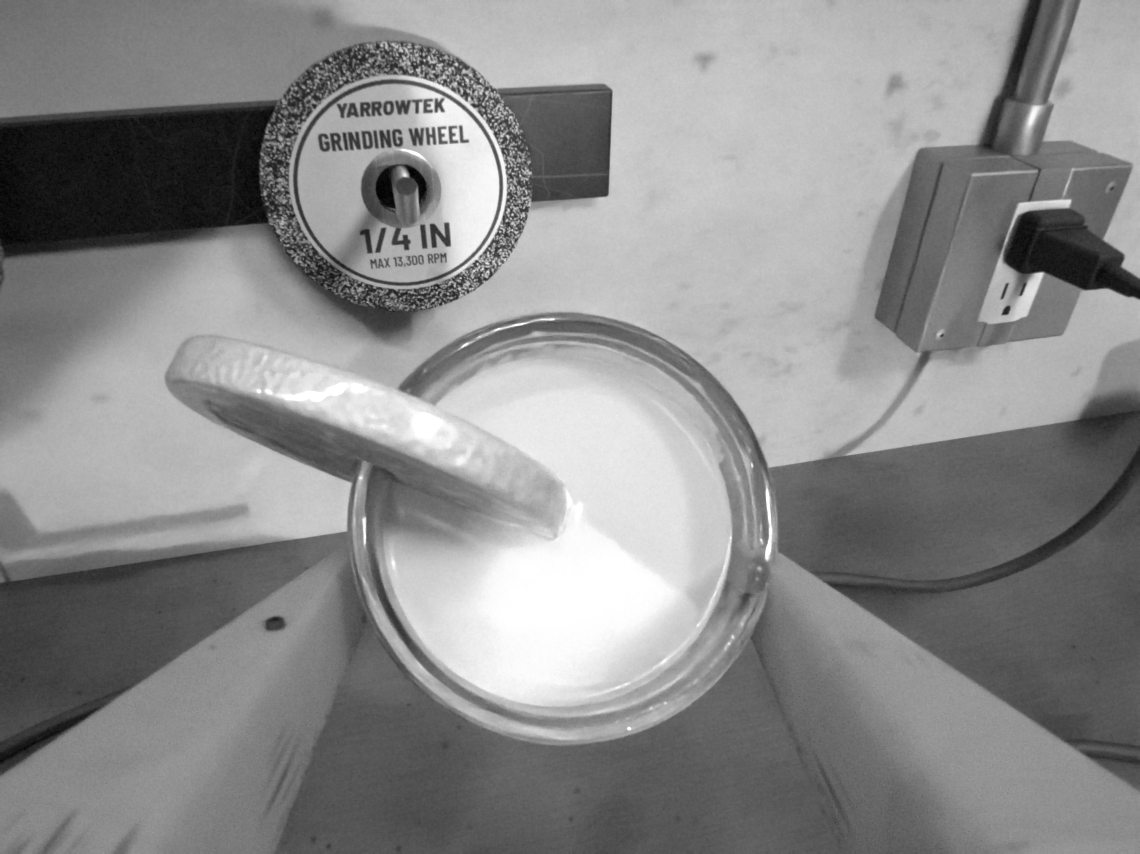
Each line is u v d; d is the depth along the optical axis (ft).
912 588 1.395
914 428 1.779
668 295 1.416
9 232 1.054
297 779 0.357
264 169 1.021
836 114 1.287
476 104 1.039
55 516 1.377
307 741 0.371
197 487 1.414
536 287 1.343
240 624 0.369
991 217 1.304
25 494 1.337
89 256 1.136
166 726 0.283
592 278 1.359
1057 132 1.408
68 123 0.996
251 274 1.211
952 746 0.271
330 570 0.439
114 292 1.175
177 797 0.251
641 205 1.300
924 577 1.468
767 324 1.507
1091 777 0.252
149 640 1.329
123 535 1.436
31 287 1.141
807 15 1.181
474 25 1.081
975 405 1.784
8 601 1.394
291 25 1.028
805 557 1.510
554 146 1.169
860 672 0.326
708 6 1.140
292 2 1.013
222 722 0.290
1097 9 1.284
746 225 1.369
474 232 1.139
